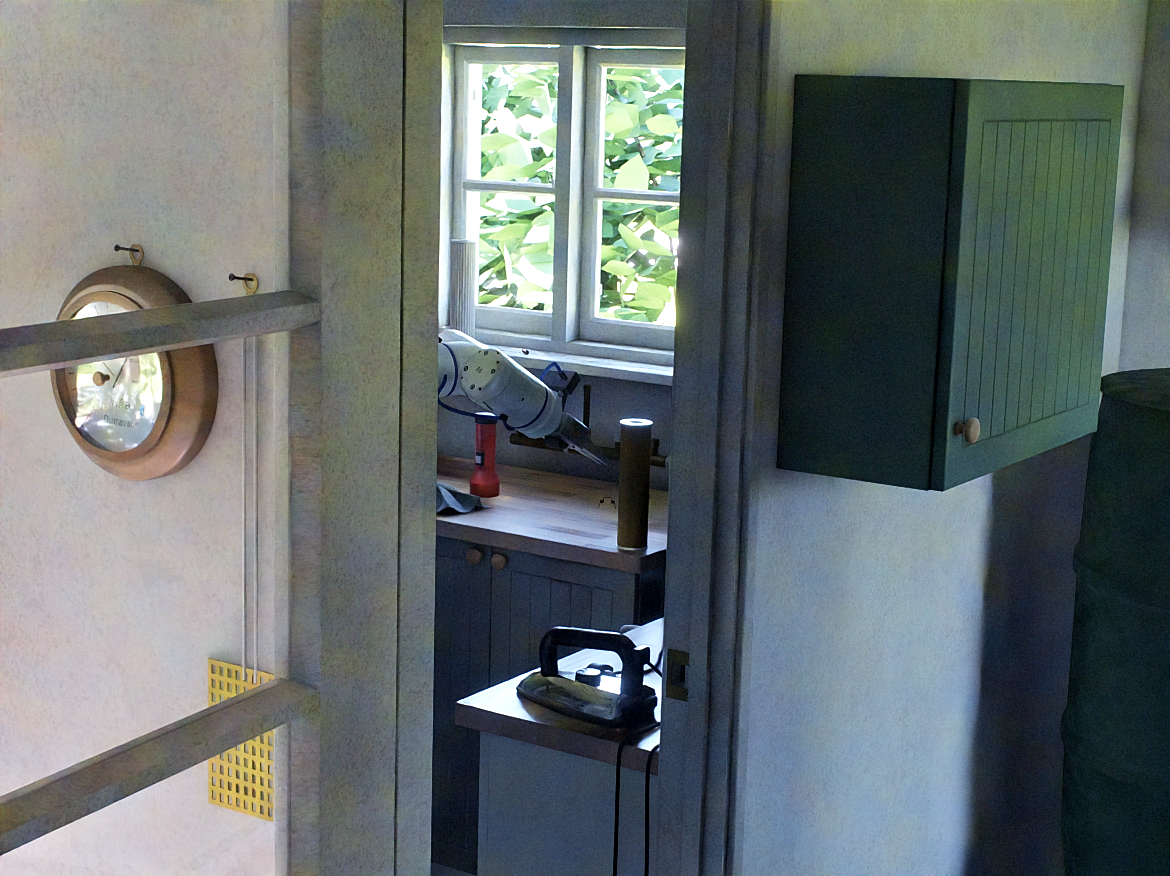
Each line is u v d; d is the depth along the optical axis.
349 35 1.288
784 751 2.738
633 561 3.767
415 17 1.407
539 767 2.860
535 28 4.470
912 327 2.467
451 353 3.532
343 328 1.319
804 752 2.793
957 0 2.912
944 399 2.459
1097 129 2.782
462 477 4.453
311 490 1.317
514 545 3.924
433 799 4.176
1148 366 3.726
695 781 2.612
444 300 4.760
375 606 1.393
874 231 2.479
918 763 3.159
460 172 4.711
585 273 4.549
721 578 2.559
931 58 2.860
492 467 4.252
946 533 3.138
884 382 2.499
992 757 3.443
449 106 4.682
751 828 2.680
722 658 2.575
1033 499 3.456
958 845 3.356
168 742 1.219
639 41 4.321
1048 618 3.601
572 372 3.628
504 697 2.948
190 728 1.242
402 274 1.433
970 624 3.276
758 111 2.446
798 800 2.796
